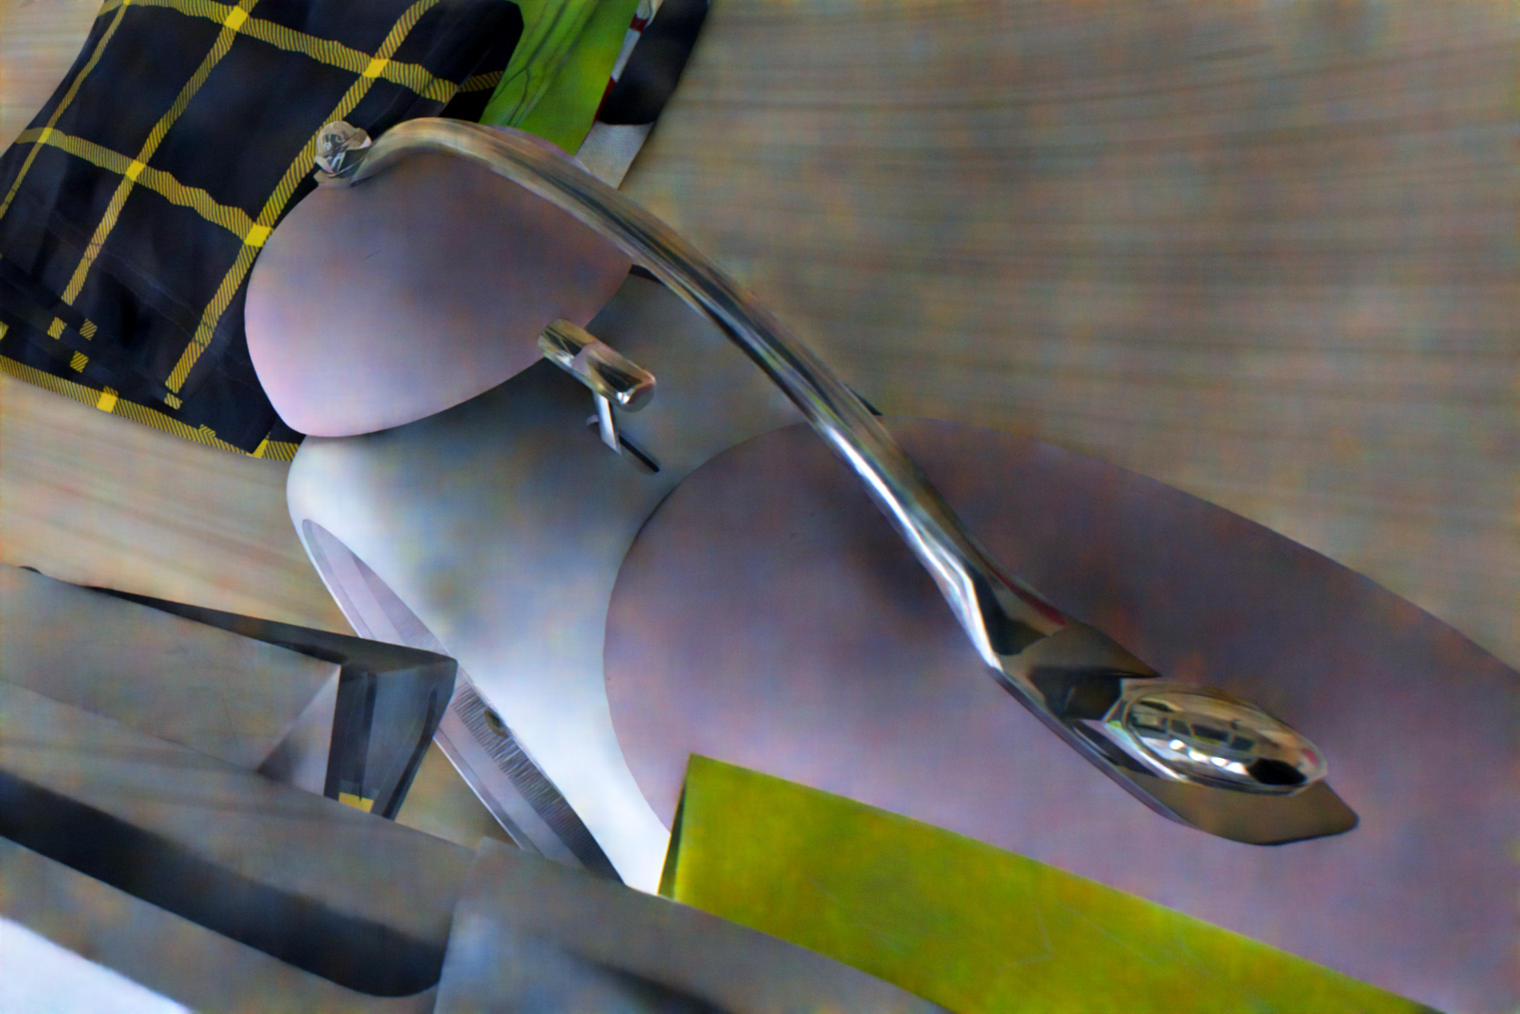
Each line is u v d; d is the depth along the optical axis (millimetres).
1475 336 201
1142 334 214
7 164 418
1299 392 203
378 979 61
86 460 338
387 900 62
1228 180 221
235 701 85
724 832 52
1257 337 208
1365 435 199
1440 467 195
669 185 276
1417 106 218
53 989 59
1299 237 213
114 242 351
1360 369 203
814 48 271
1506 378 198
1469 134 214
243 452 305
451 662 142
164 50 366
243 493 303
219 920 65
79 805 69
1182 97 230
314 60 326
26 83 444
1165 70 234
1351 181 215
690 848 51
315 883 63
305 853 66
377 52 312
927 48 257
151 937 60
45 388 359
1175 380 209
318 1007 55
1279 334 207
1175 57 234
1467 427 197
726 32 286
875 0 269
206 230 327
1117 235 223
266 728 81
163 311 332
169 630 96
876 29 265
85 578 318
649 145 284
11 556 337
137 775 73
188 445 320
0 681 83
